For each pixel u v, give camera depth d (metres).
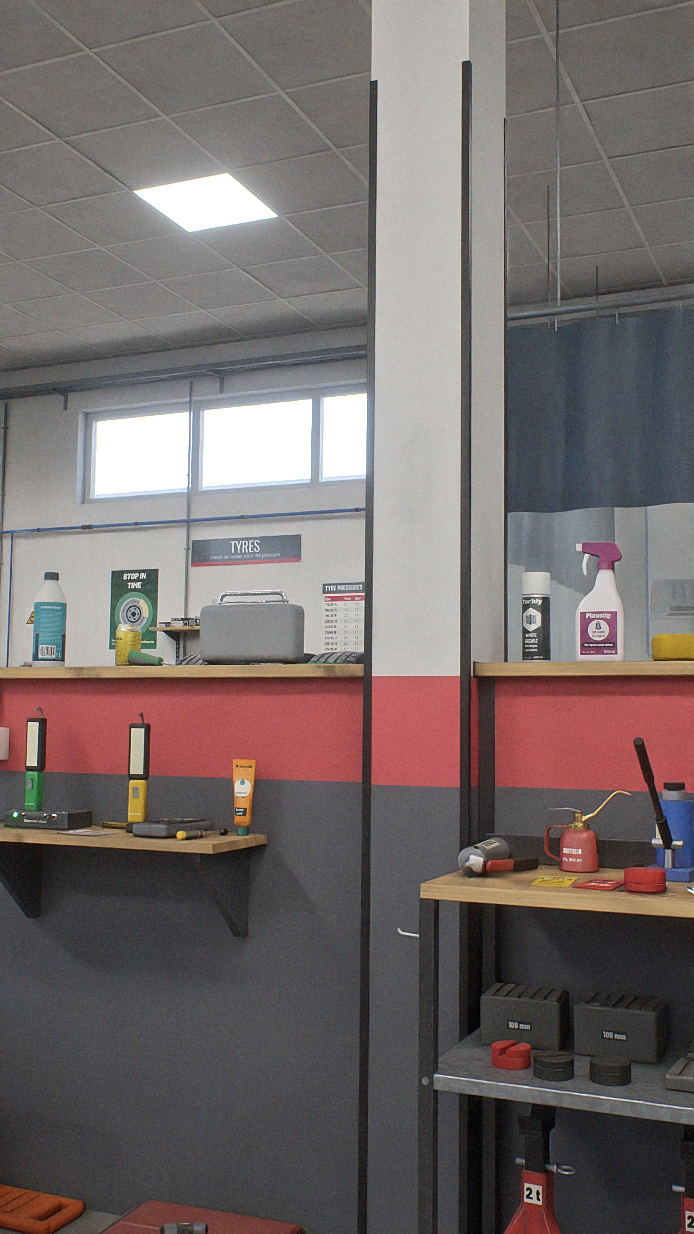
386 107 2.844
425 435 2.728
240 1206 2.820
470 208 2.742
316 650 8.506
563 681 2.633
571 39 4.981
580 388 4.139
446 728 2.645
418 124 2.807
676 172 6.172
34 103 5.551
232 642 2.992
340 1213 2.722
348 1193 2.719
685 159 6.028
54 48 5.094
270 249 7.240
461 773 2.619
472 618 2.682
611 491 4.066
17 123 5.740
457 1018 2.576
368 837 2.690
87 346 9.164
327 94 5.443
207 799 2.953
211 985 2.903
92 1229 2.864
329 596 8.503
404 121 2.822
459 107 2.769
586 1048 2.347
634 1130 2.489
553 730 2.632
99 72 5.279
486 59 2.904
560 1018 2.379
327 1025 2.776
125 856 3.030
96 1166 2.982
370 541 2.754
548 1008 2.382
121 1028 2.990
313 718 2.861
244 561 8.795
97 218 6.818
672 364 4.017
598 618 2.642
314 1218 2.746
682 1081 2.123
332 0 4.732
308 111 5.596
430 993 2.231
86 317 8.503
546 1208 2.282
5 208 6.698
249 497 8.832
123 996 2.996
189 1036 2.913
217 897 2.765
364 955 2.668
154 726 3.032
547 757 2.632
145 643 9.068
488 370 2.847
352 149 5.962
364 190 6.422
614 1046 2.327
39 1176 3.044
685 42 4.996
